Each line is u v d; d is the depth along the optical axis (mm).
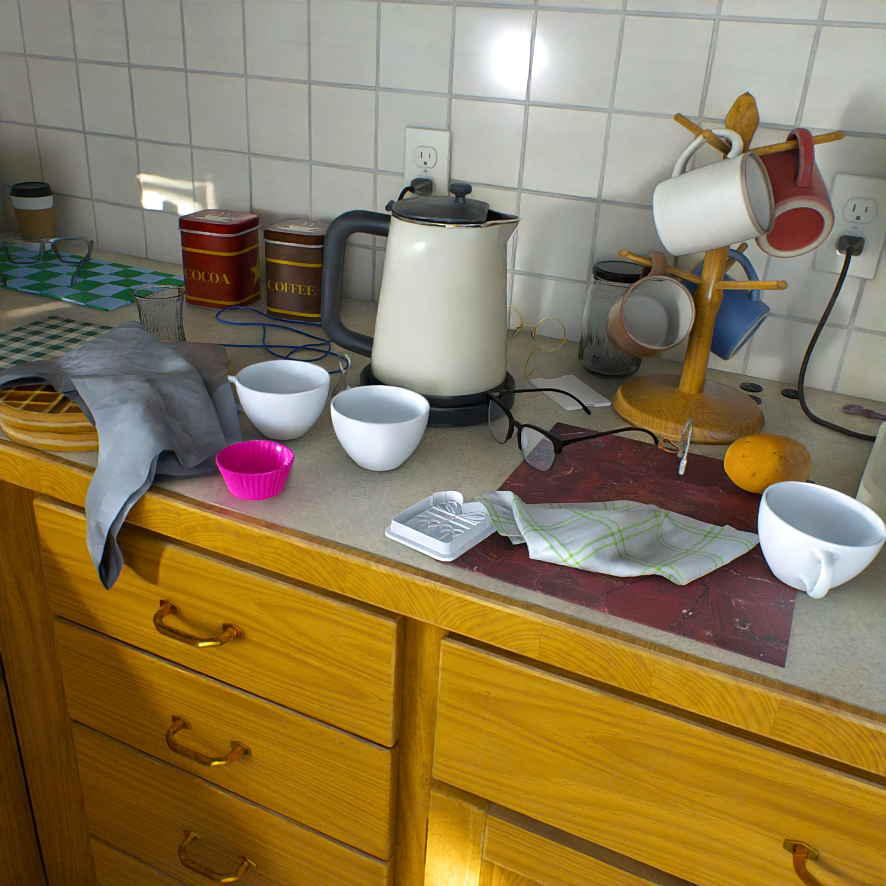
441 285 894
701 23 1011
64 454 834
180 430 828
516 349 1182
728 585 694
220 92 1315
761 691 589
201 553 813
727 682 597
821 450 941
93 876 1170
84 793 1057
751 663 611
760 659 614
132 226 1485
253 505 768
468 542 723
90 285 1321
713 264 927
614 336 966
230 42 1277
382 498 792
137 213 1470
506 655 705
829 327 1075
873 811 609
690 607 664
